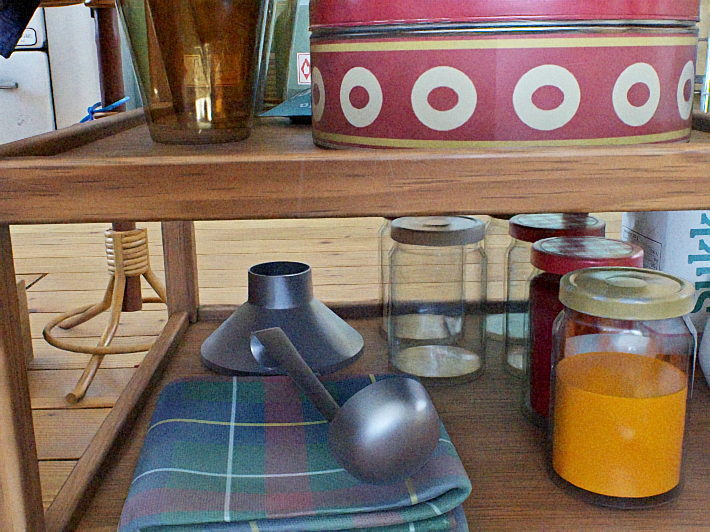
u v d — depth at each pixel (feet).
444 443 1.465
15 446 1.097
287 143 1.440
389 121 1.187
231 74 7.643
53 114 6.953
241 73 7.693
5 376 1.071
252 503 1.341
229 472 1.462
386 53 1.167
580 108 1.126
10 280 1.090
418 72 1.145
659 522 1.376
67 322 3.584
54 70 6.868
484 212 1.044
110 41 3.011
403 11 1.138
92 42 6.983
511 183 1.035
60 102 6.932
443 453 1.422
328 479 1.440
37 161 1.020
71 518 1.369
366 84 1.201
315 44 1.311
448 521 1.311
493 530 1.362
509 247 5.007
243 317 2.120
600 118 1.136
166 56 2.271
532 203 1.041
